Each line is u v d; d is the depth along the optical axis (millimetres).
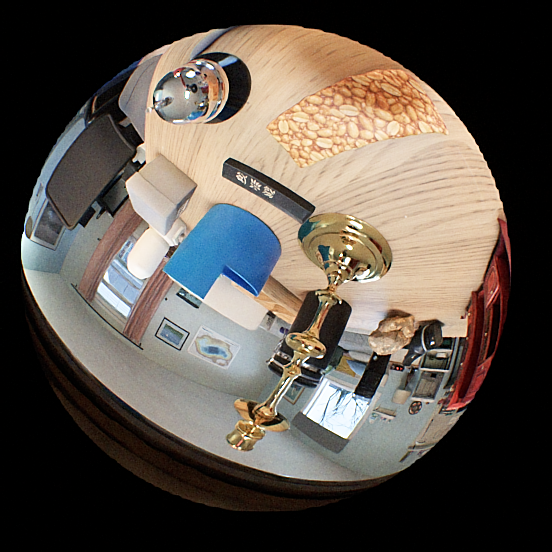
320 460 1072
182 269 180
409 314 205
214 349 2857
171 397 1607
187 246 197
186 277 176
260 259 218
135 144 925
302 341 134
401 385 1343
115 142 376
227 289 794
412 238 110
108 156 378
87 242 1728
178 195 195
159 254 337
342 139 72
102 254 1876
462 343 729
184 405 1610
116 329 1899
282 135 89
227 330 3048
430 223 85
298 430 1943
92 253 1802
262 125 99
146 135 141
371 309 268
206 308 2893
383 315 261
